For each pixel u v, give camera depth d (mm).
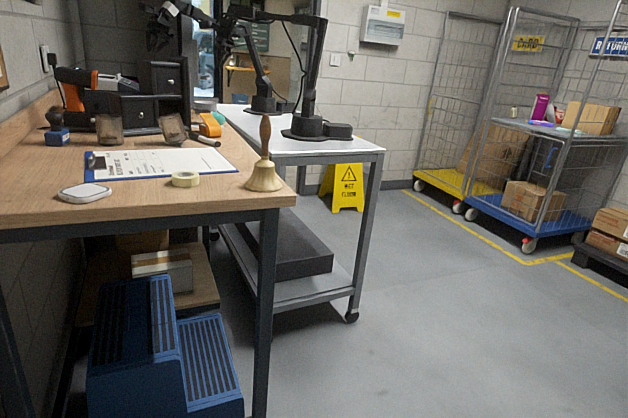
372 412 1343
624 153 2585
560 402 1469
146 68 1112
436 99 3299
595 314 2047
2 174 740
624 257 2386
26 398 761
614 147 2680
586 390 1539
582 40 2825
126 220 699
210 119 1208
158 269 1443
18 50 1051
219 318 1393
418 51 3187
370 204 1531
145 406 963
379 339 1695
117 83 1249
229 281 1990
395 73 3179
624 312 2093
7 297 848
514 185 2789
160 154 952
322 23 1356
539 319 1954
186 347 1246
